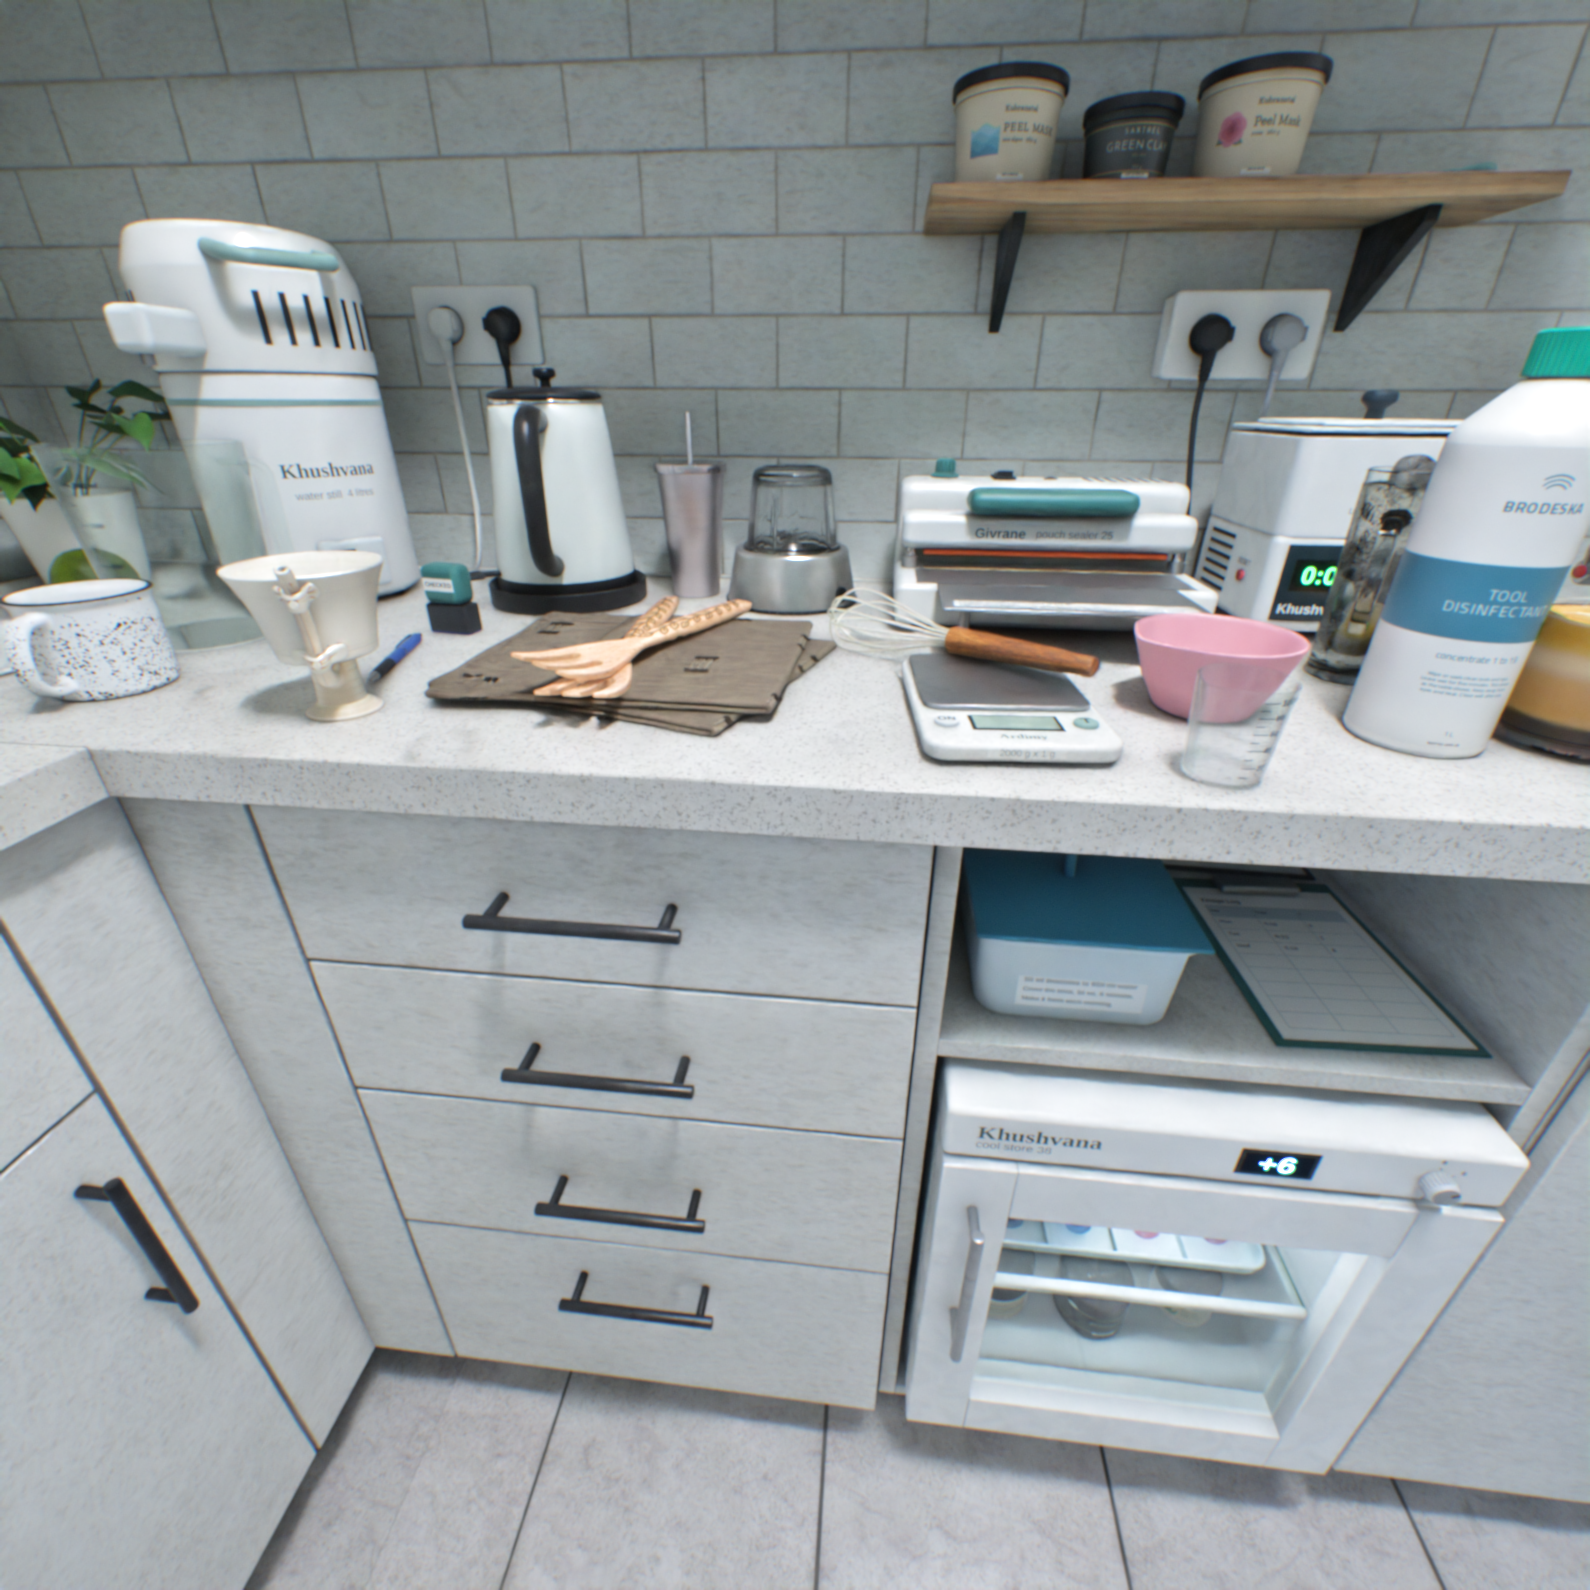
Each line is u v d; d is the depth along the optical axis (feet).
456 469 3.198
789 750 1.667
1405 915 2.299
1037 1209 2.031
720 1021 1.936
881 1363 2.724
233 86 2.673
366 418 2.654
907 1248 2.393
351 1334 2.785
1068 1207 2.014
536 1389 3.088
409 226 2.811
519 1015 2.005
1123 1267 2.789
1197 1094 1.963
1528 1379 2.253
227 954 2.019
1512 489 1.409
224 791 1.681
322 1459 2.882
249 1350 2.304
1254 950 2.279
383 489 2.764
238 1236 2.239
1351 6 2.284
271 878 1.880
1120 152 2.240
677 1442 2.933
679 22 2.466
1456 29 2.282
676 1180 2.256
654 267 2.786
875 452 2.993
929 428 2.933
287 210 2.829
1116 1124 1.887
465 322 2.908
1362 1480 2.838
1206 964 2.243
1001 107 2.196
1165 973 1.911
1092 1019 2.016
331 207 2.810
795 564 2.655
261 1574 2.599
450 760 1.614
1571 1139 1.813
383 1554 2.646
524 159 2.679
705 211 2.692
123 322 2.110
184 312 2.237
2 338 3.109
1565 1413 2.310
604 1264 2.503
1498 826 1.397
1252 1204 1.932
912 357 2.829
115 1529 1.900
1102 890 2.063
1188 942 1.866
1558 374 1.375
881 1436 2.953
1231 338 2.523
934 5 2.382
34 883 1.635
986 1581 2.591
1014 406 2.867
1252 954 2.262
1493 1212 1.877
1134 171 2.253
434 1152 2.322
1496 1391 2.297
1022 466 2.959
